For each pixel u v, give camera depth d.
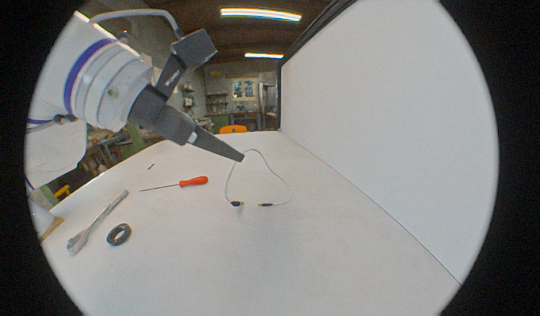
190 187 0.383
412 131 0.176
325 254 0.183
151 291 0.112
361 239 0.195
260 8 1.092
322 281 0.142
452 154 0.102
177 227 0.237
